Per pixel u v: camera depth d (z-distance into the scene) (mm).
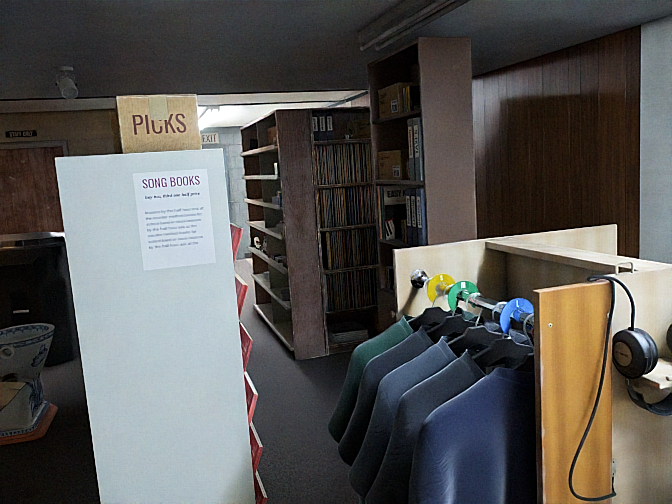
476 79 4616
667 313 1107
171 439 1728
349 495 2812
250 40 2827
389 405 1239
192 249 1682
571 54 3587
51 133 6518
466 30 2932
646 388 1113
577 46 3531
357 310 4952
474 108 4688
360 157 4840
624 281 1068
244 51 3076
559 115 3748
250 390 1874
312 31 2727
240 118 8927
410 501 1109
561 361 1009
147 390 1691
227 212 1700
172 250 1665
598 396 1020
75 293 1602
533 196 4090
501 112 4344
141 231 1634
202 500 1778
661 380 1007
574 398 1027
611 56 3289
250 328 5920
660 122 3025
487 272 1641
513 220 4346
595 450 1055
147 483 1722
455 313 1534
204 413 1749
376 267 5380
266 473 3069
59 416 4007
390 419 1238
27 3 2021
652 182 3114
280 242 5591
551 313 991
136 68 3345
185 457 1747
